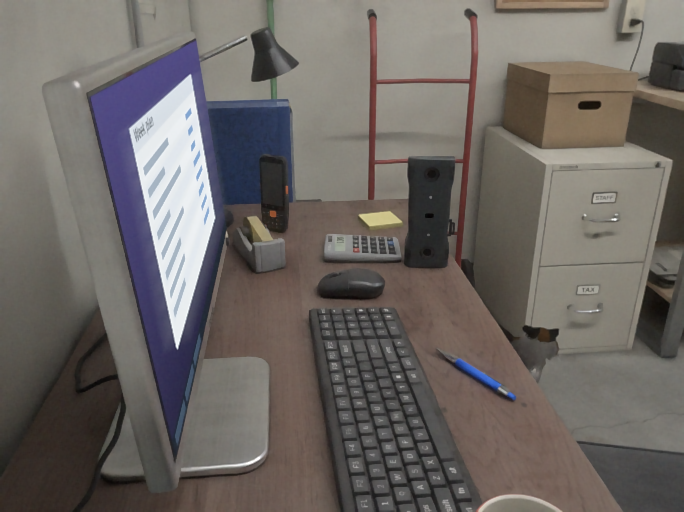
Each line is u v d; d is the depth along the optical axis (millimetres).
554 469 631
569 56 2366
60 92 325
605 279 2072
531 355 1745
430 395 727
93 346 847
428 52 2309
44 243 793
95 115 343
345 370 758
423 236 1075
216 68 2259
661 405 1907
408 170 1039
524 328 1811
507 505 475
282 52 1238
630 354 2178
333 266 1108
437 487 586
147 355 400
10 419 678
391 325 869
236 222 1326
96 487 611
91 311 968
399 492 573
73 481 619
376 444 634
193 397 531
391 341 839
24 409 714
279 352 841
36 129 783
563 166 1893
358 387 730
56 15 870
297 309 956
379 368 770
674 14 2341
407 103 2379
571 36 2336
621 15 2307
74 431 690
